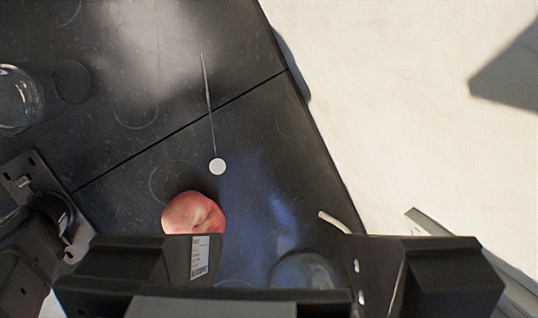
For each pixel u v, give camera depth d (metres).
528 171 0.150
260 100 0.480
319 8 0.279
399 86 0.228
